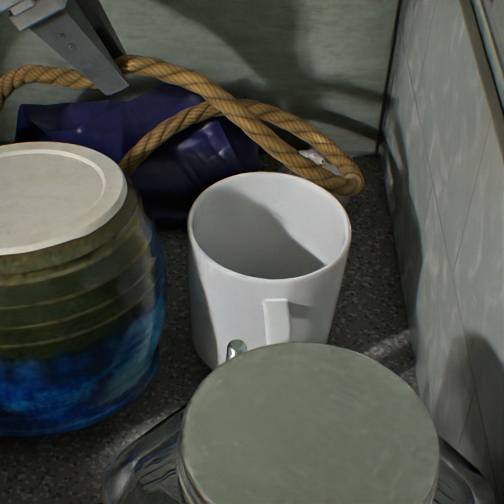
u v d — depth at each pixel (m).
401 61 0.808
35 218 0.624
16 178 0.660
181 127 0.782
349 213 0.838
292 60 0.829
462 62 0.637
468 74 0.623
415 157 0.754
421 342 0.723
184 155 0.794
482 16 0.629
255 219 0.730
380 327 0.763
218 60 0.827
